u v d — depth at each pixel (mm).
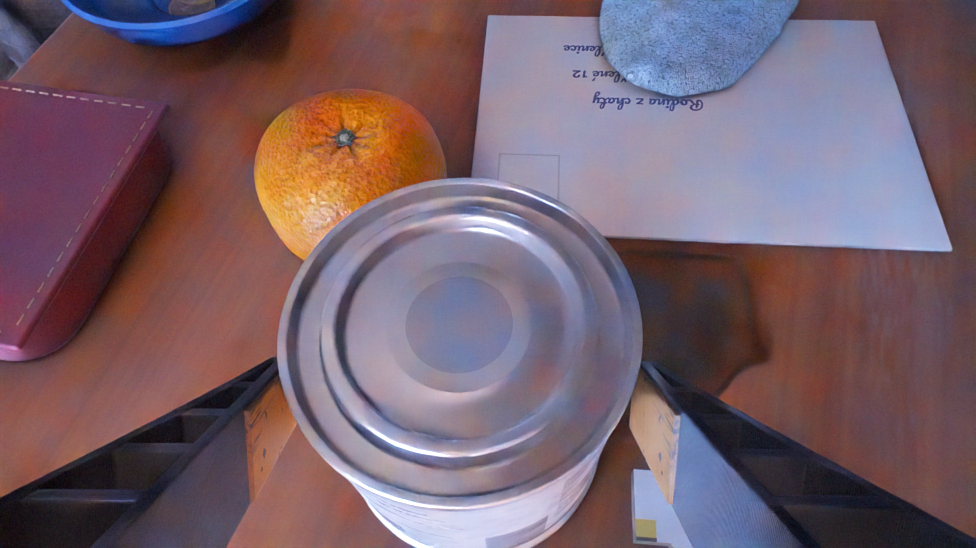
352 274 138
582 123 251
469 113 259
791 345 204
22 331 189
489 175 240
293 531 181
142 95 271
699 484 103
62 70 281
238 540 181
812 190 230
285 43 284
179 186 246
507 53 272
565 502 152
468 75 270
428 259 143
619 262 138
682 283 216
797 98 253
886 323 206
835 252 220
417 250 145
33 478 192
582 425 124
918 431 189
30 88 240
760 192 231
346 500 185
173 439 106
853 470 184
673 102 254
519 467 121
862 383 197
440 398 127
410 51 278
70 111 233
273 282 223
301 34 286
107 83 275
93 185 215
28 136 228
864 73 258
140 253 231
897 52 266
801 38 269
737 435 110
